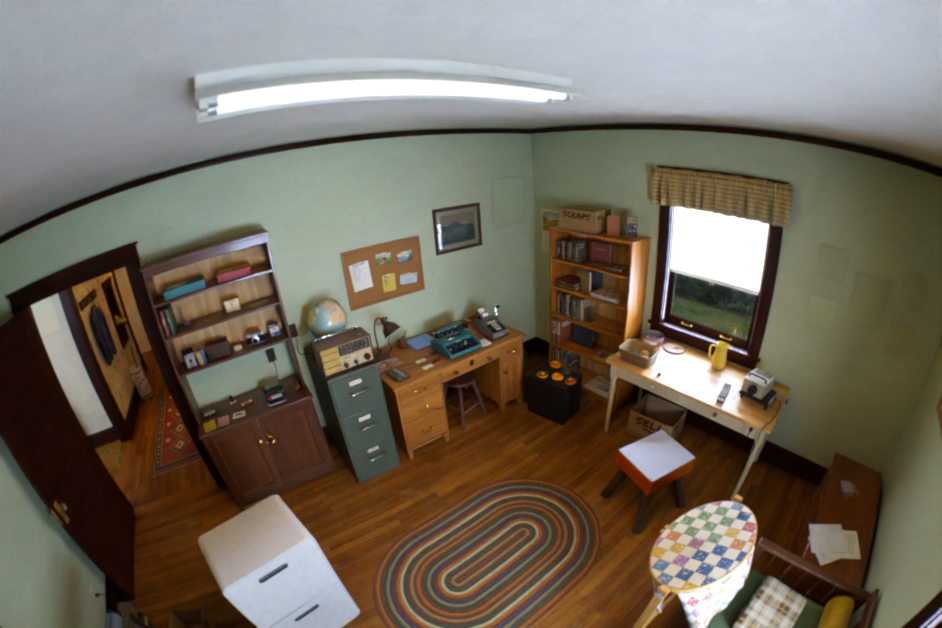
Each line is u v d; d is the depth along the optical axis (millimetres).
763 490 2292
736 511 1404
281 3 412
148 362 5116
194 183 2122
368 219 3016
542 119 2816
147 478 2768
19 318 1353
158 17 302
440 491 2808
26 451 1127
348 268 3032
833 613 851
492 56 925
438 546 2332
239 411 2517
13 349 1238
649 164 2806
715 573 1119
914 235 1227
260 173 2391
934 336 1205
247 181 2353
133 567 1819
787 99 968
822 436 2095
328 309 2727
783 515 2021
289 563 1416
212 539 1398
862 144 1365
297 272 2795
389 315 3403
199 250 2066
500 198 3742
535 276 4365
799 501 2076
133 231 1939
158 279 2126
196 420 2551
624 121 2764
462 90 1095
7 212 853
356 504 2700
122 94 509
